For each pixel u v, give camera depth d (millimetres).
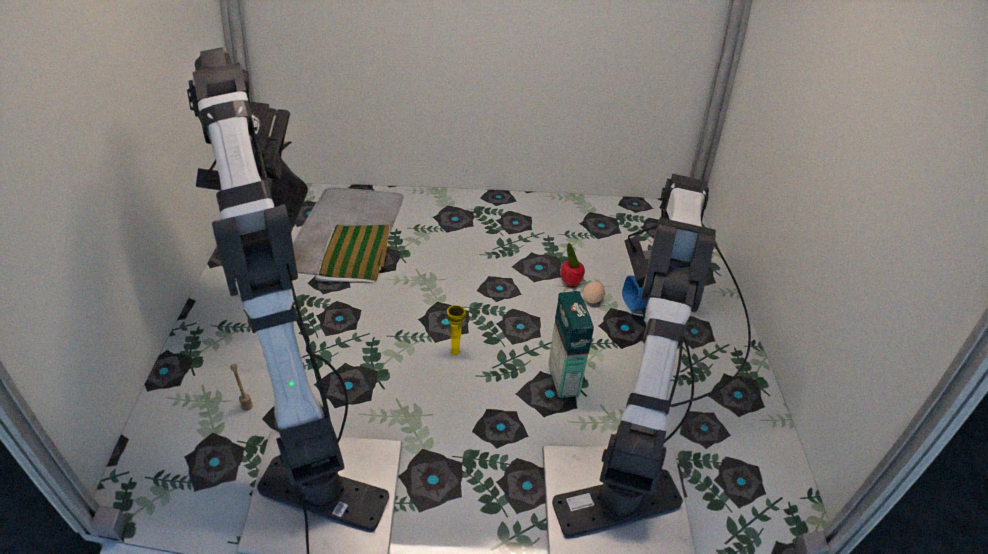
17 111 660
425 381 1106
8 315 666
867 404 827
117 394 947
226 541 826
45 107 719
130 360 995
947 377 608
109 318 926
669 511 900
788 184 1126
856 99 882
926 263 711
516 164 1587
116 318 948
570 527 866
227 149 729
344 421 840
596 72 1431
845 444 874
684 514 896
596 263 1406
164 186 1107
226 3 1278
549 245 1451
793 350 1079
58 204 772
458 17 1351
